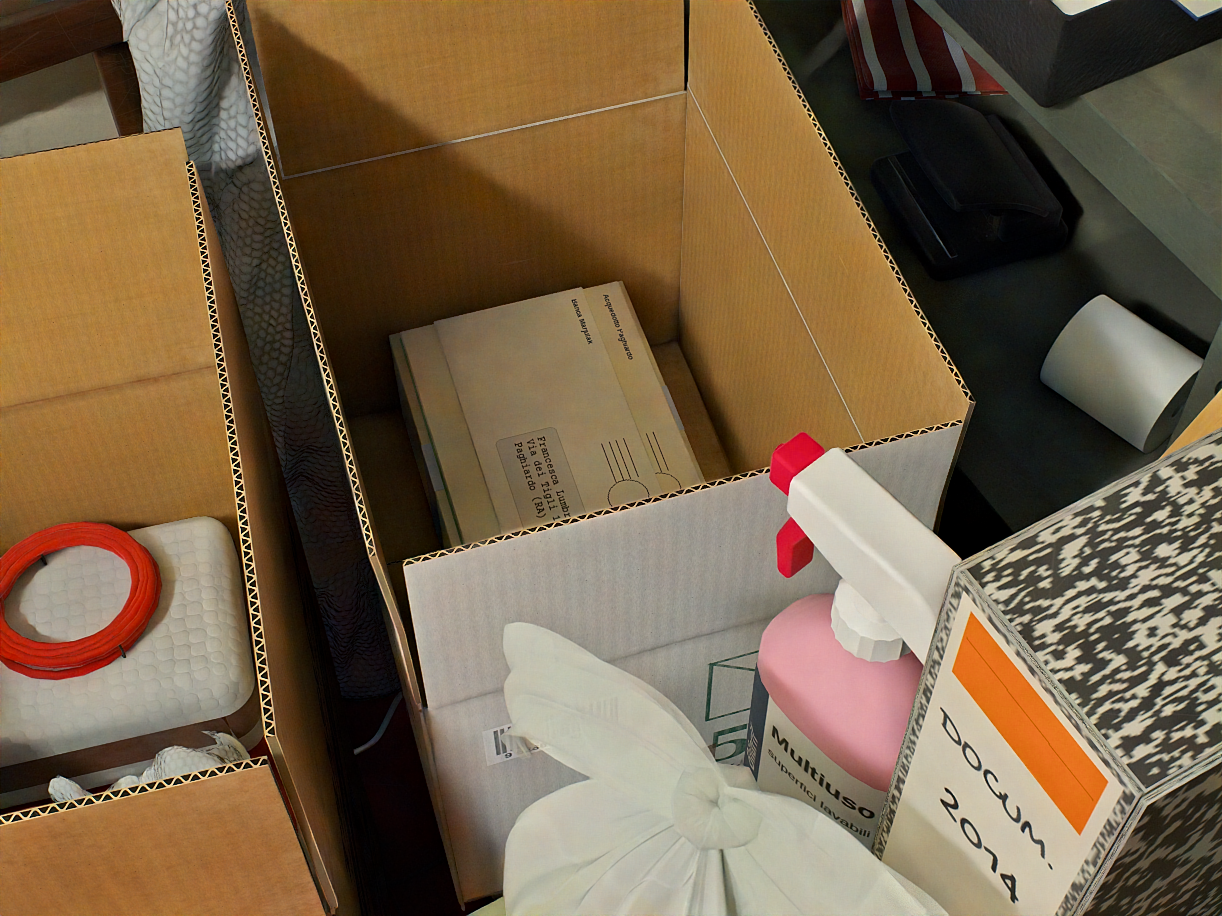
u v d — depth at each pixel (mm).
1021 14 785
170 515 1216
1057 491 1060
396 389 1269
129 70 1311
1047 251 1175
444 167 1106
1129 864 483
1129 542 487
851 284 893
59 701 1100
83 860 755
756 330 1102
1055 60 777
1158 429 1051
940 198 1190
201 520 1199
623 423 1143
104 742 1118
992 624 475
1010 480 1065
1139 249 1182
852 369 927
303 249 1126
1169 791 442
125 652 1123
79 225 1059
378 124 1064
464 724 871
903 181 1196
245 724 1146
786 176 957
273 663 785
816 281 951
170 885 794
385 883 1719
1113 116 798
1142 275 1167
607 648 852
